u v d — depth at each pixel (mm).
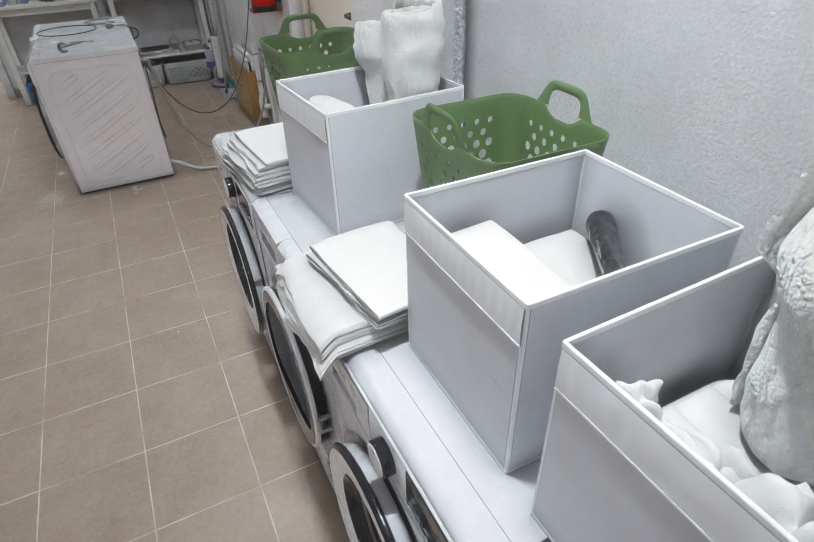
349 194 1336
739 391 694
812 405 556
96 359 2278
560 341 704
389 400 948
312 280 1144
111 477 1810
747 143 987
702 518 471
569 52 1313
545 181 999
